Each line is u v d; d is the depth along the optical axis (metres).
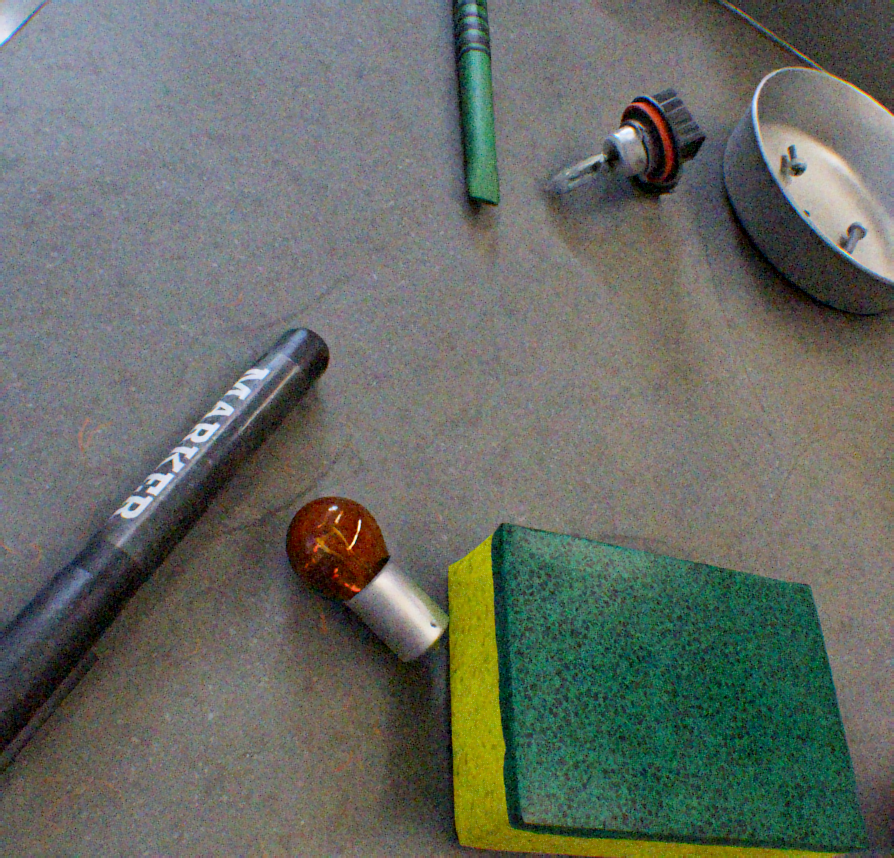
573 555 0.243
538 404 0.305
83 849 0.197
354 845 0.220
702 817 0.223
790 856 0.246
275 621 0.236
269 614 0.236
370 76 0.339
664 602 0.249
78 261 0.256
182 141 0.290
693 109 0.421
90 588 0.205
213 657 0.226
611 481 0.304
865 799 0.291
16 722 0.191
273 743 0.223
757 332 0.370
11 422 0.230
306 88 0.323
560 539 0.244
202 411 0.253
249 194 0.292
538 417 0.302
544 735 0.215
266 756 0.221
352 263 0.297
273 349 0.257
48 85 0.278
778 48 0.479
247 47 0.319
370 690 0.239
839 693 0.306
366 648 0.243
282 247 0.288
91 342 0.248
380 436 0.273
